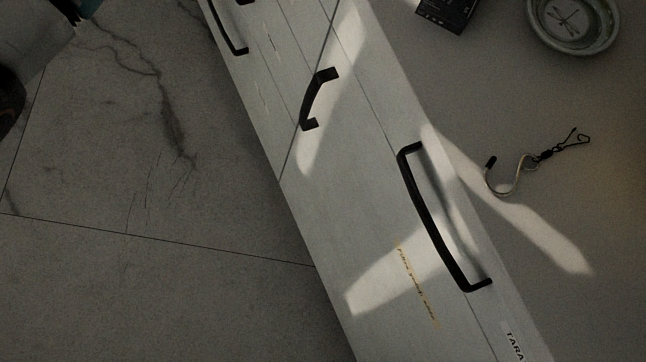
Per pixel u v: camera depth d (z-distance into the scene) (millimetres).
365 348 1211
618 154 633
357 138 873
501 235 583
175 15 1597
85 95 1490
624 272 593
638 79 665
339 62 839
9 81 390
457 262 724
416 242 811
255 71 1247
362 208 953
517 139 619
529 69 647
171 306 1374
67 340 1319
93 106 1485
